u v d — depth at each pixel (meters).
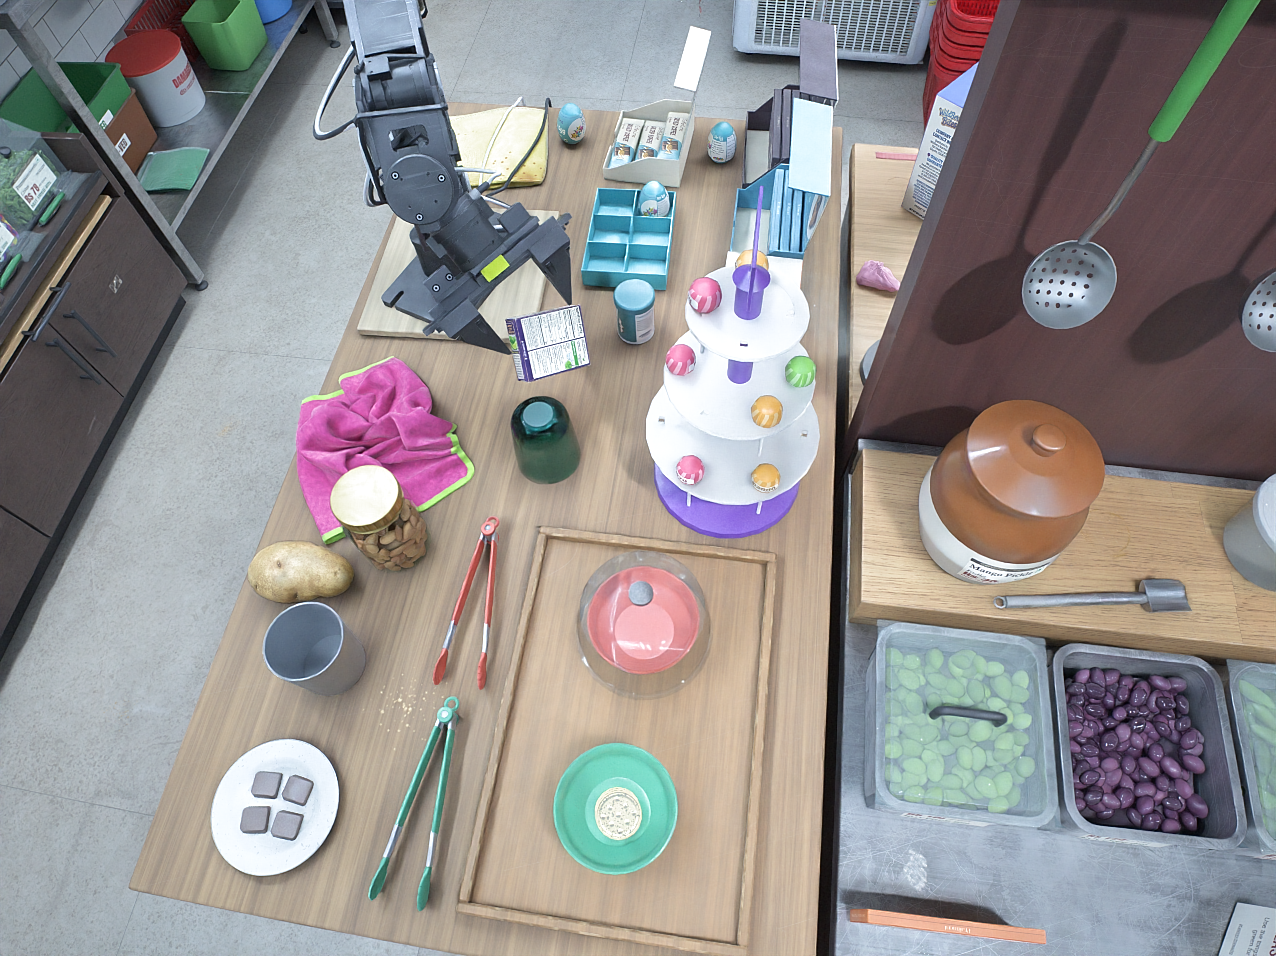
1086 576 0.848
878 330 1.118
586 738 0.806
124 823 1.621
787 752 0.799
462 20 2.968
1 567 1.711
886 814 0.805
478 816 0.759
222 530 1.949
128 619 1.841
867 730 0.825
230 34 2.379
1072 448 0.712
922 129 2.592
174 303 2.183
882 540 0.876
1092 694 0.785
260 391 2.151
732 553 0.885
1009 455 0.712
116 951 1.504
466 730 0.819
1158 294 0.690
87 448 1.928
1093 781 0.736
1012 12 0.508
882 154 1.293
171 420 2.114
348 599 0.892
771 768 0.792
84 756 1.689
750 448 0.850
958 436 0.789
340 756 0.809
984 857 0.782
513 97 2.729
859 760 0.831
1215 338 0.725
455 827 0.773
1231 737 0.733
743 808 0.769
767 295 0.705
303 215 2.478
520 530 0.928
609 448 0.978
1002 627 0.852
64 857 1.590
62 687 1.765
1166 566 0.851
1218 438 0.856
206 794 0.793
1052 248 0.621
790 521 0.923
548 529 0.905
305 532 0.934
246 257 2.398
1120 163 0.583
